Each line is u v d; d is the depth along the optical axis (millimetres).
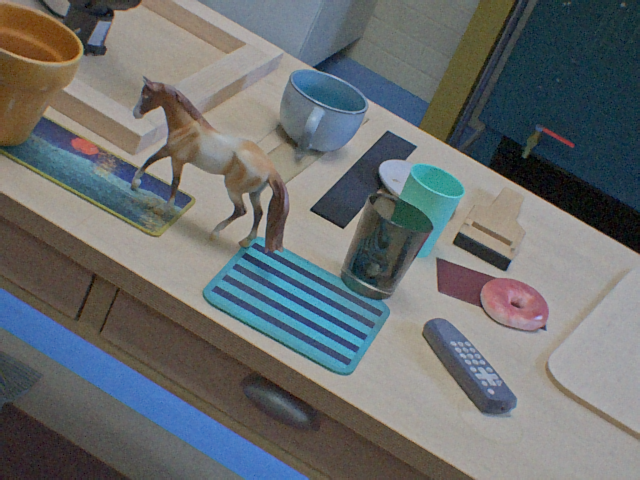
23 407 2726
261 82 2480
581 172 4152
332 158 2363
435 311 2116
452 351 2006
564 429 2003
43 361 2849
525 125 4165
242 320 1914
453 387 1982
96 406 2805
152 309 1993
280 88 2489
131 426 2797
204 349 1984
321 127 2304
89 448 2706
